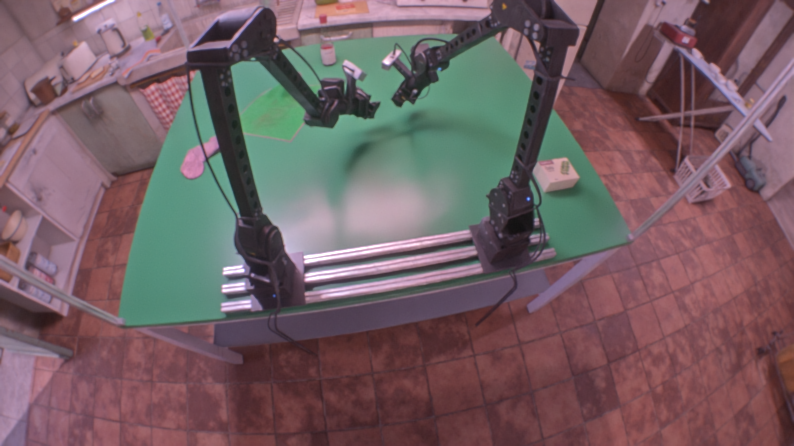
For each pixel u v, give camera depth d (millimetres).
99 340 1302
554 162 896
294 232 806
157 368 1275
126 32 1448
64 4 996
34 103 1178
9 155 933
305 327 1237
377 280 743
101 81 1227
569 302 1539
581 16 1442
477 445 1181
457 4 1475
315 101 678
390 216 837
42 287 391
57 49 1266
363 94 866
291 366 1354
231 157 440
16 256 1003
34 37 1097
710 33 1676
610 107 2531
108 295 1454
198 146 970
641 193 1969
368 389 1316
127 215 1770
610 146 2218
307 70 1219
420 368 1372
